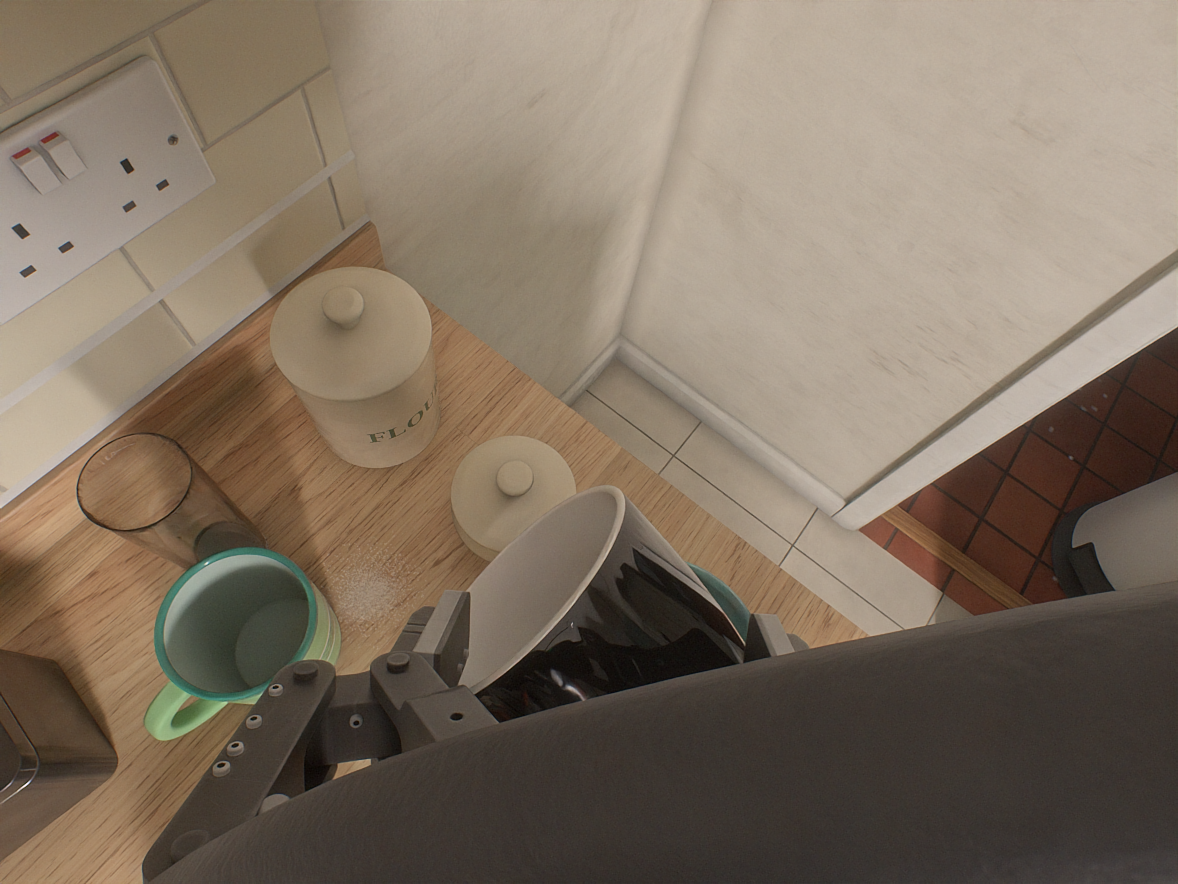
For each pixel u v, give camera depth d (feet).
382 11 1.604
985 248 3.046
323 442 1.909
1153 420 6.019
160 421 1.751
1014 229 2.908
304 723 0.444
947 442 3.951
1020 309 3.149
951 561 5.256
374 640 1.726
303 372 1.502
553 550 0.823
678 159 3.779
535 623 0.829
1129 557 4.872
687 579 0.670
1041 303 3.066
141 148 1.274
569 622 0.569
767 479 5.351
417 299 1.618
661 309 4.846
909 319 3.577
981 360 3.478
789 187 3.460
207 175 1.422
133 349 1.587
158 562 1.735
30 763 1.273
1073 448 5.807
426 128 1.991
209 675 1.464
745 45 3.070
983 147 2.753
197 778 1.566
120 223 1.332
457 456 1.940
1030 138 2.627
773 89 3.136
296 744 0.427
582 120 2.732
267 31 1.369
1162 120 2.350
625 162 3.359
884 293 3.559
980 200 2.910
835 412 4.468
